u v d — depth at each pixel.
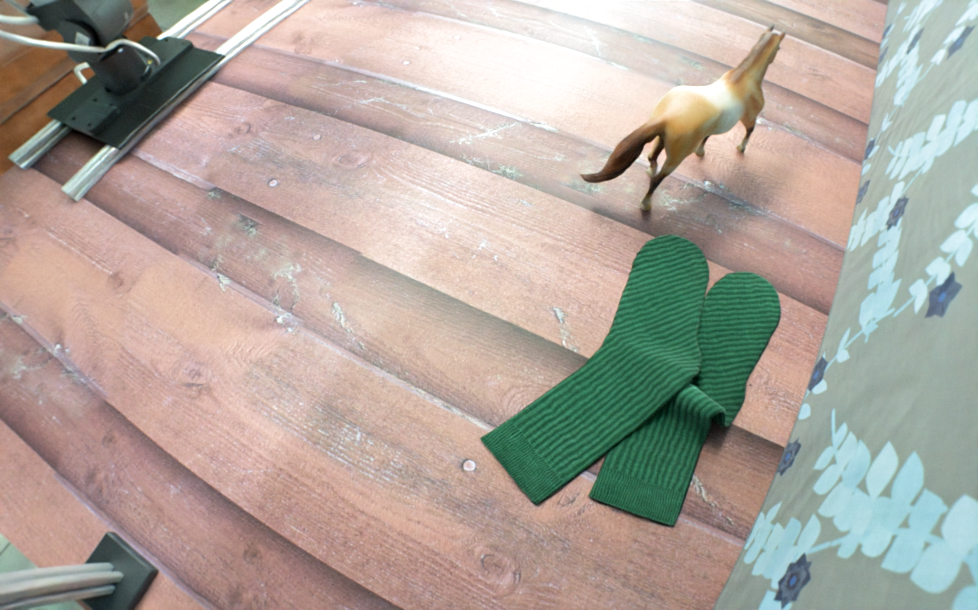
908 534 0.197
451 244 0.494
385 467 0.404
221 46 0.628
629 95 0.585
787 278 0.475
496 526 0.384
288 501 0.391
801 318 0.456
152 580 0.355
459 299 0.469
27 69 1.294
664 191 0.520
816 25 0.675
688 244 0.487
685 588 0.359
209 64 0.601
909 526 0.199
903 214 0.372
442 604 0.358
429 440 0.414
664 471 0.396
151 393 0.430
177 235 0.507
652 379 0.413
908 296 0.310
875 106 0.572
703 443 0.405
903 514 0.208
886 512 0.222
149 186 0.541
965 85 0.338
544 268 0.481
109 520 0.378
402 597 0.360
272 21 0.667
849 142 0.559
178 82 0.588
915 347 0.273
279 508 0.389
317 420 0.421
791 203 0.515
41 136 0.568
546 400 0.423
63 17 0.457
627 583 0.362
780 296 0.467
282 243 0.498
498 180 0.527
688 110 0.406
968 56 0.354
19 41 0.412
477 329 0.456
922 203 0.342
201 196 0.530
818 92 0.599
